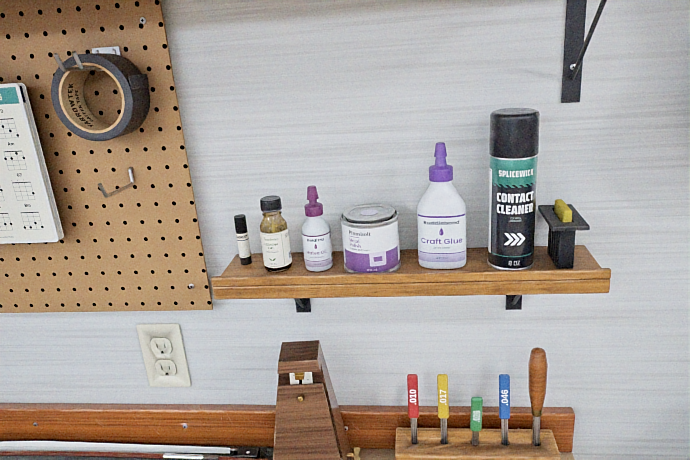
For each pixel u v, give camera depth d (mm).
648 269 769
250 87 741
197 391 921
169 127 747
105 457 920
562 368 836
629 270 772
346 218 732
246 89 742
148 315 880
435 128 734
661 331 799
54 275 846
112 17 706
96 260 829
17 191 759
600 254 769
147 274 828
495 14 679
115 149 766
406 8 687
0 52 736
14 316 908
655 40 671
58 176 789
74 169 783
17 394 964
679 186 726
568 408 851
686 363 812
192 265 815
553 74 696
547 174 739
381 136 745
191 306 839
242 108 751
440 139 738
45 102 753
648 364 819
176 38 729
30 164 743
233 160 778
